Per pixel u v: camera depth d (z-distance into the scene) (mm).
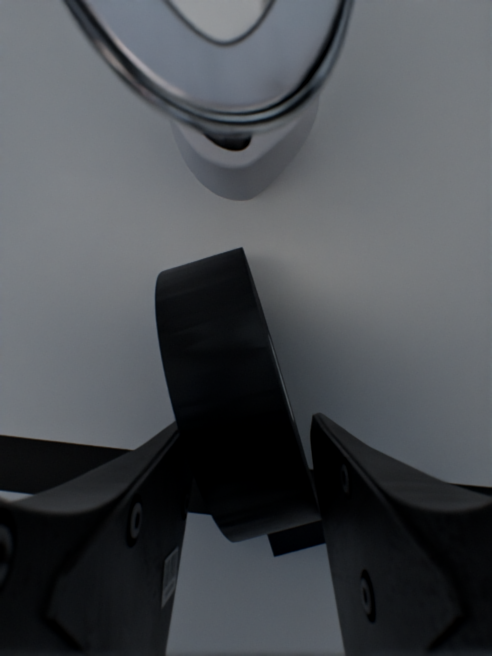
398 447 196
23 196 185
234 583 205
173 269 138
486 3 173
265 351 110
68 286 189
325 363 192
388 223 184
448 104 178
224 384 109
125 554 73
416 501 66
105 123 181
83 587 56
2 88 180
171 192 184
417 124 179
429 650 57
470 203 183
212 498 113
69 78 179
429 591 55
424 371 192
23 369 194
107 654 66
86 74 179
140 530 82
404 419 194
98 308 190
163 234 186
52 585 50
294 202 184
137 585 81
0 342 193
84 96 180
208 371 110
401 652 66
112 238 187
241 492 113
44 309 191
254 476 112
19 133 182
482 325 189
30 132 182
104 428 197
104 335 192
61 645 53
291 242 186
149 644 90
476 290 187
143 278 188
